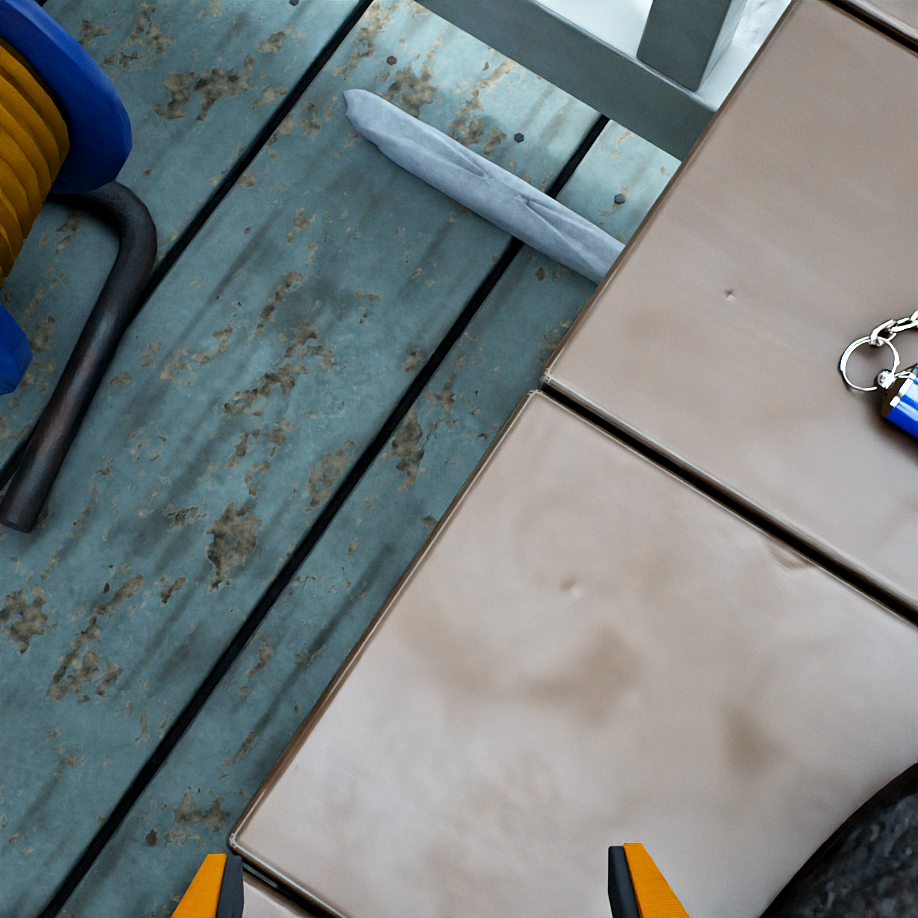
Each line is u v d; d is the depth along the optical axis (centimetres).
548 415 36.5
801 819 34.5
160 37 95.5
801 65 39.1
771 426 36.7
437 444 90.1
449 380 91.1
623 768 34.6
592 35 79.5
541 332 92.1
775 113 38.7
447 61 96.1
